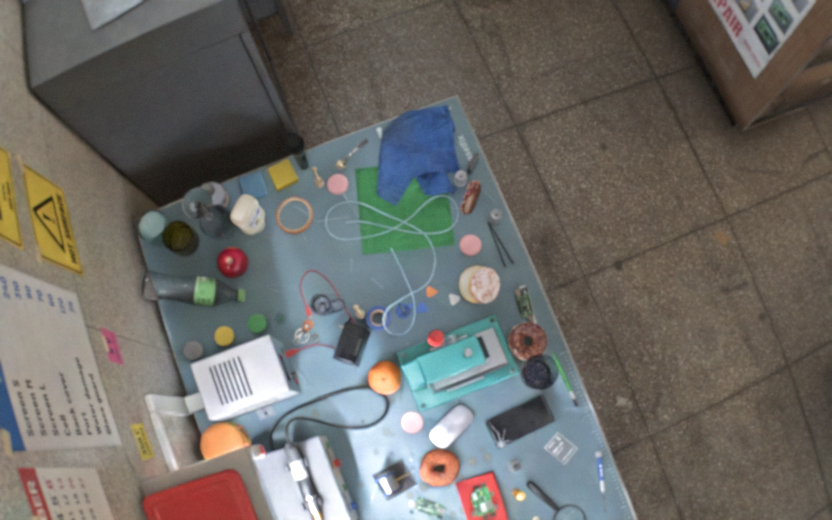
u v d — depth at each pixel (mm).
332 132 2652
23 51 1366
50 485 914
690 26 2605
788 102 2494
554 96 2672
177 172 2001
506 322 1736
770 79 2223
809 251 2537
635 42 2721
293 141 1647
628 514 1635
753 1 2109
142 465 1303
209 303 1703
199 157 1970
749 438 2397
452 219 1790
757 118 2555
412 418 1679
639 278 2525
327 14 2758
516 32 2731
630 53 2710
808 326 2477
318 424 1691
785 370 2445
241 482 1181
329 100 2679
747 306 2498
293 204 1803
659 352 2469
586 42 2721
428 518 1642
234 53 1554
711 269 2528
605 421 2423
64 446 1014
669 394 2438
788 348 2462
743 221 2564
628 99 2669
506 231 1782
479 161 1820
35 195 1247
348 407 1699
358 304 1749
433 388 1688
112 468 1162
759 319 2487
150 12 1351
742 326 2483
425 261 1769
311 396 1705
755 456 2383
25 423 918
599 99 2669
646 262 2537
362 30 2740
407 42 2726
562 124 2648
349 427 1679
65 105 1444
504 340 1713
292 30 2710
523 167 2615
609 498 1644
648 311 2500
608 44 2719
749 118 2468
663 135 2637
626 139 2634
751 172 2605
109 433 1210
